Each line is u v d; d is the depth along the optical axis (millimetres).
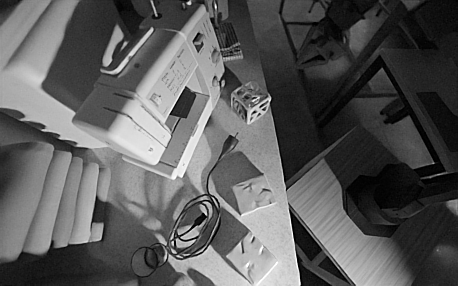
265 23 1973
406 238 523
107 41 475
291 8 2115
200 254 428
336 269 1015
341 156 640
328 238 530
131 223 462
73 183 372
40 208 291
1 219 232
